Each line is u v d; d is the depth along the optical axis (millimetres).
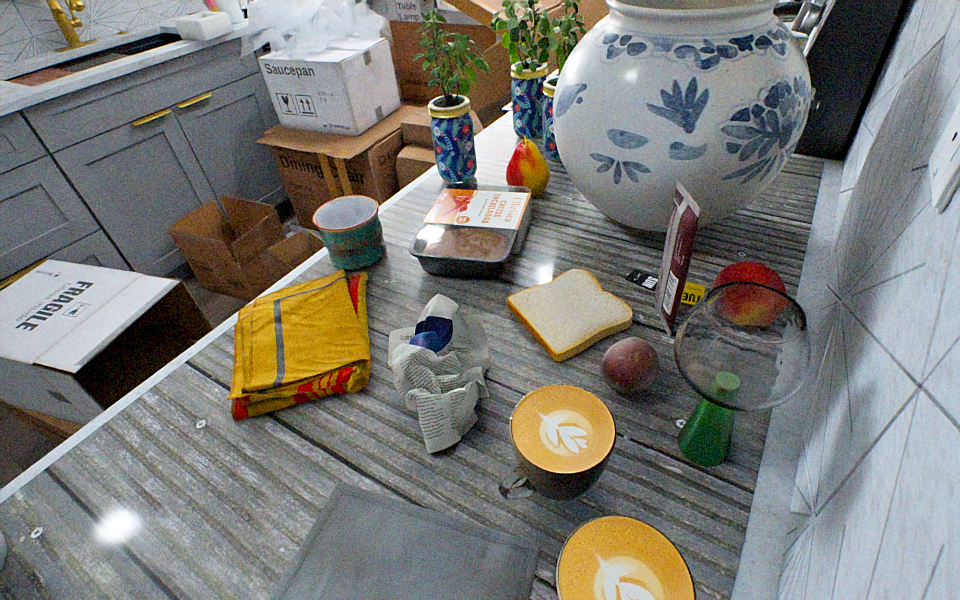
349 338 548
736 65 495
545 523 399
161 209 2023
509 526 399
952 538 164
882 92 642
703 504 400
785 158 565
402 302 620
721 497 403
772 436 441
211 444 482
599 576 298
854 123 834
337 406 505
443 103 780
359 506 421
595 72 553
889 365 280
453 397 455
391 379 527
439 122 771
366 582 374
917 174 353
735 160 526
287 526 414
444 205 709
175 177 2033
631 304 584
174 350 1621
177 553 404
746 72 496
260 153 2336
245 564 393
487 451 453
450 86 735
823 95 767
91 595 384
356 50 1964
